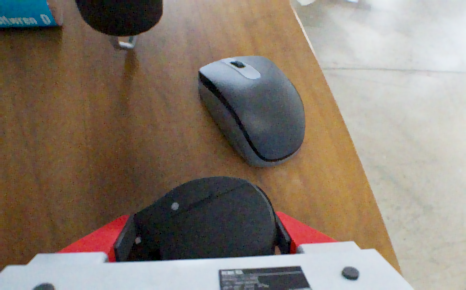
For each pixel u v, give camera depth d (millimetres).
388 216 1334
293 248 128
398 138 1500
